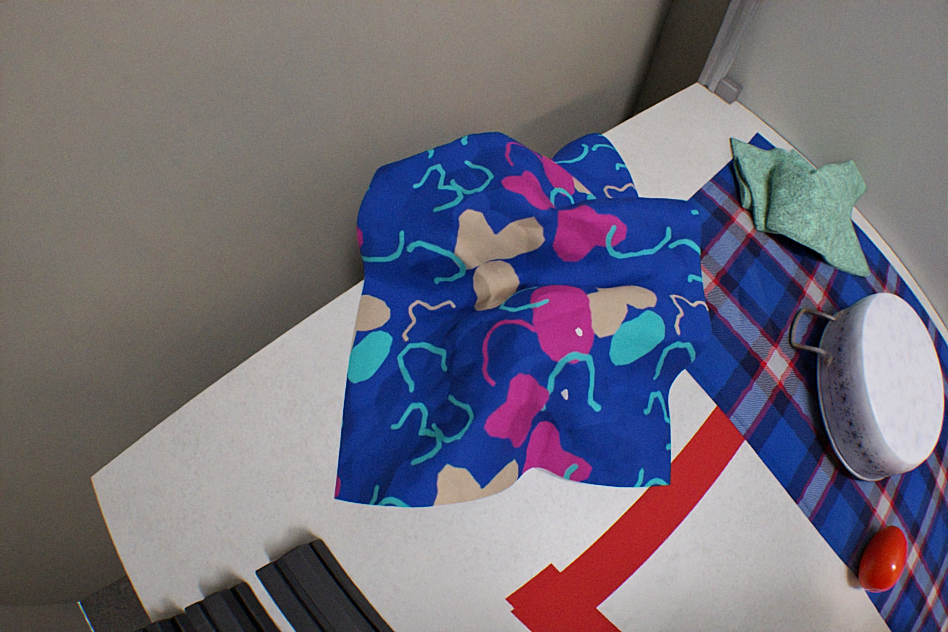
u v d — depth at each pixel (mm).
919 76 207
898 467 166
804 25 307
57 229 177
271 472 233
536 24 376
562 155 382
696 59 526
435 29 308
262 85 244
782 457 235
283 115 276
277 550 205
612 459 225
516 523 224
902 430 174
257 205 321
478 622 189
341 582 187
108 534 464
